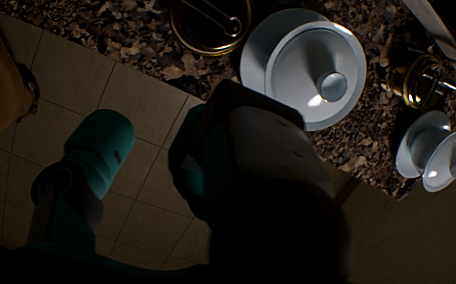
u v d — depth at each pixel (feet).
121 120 0.404
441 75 0.937
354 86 0.805
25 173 3.944
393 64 1.052
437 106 1.215
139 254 5.258
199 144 0.248
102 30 0.796
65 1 0.723
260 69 0.933
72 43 3.222
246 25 0.736
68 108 3.629
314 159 0.184
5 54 2.496
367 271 4.265
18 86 2.669
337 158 1.235
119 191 4.463
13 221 4.326
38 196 0.303
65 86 3.472
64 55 3.270
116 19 0.789
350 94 0.813
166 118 4.019
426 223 3.679
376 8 0.919
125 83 3.646
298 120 0.241
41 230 0.267
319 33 0.706
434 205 3.663
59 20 0.747
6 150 3.686
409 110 1.188
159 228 5.014
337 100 0.725
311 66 0.718
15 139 3.644
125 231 4.903
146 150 4.203
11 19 2.845
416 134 1.238
